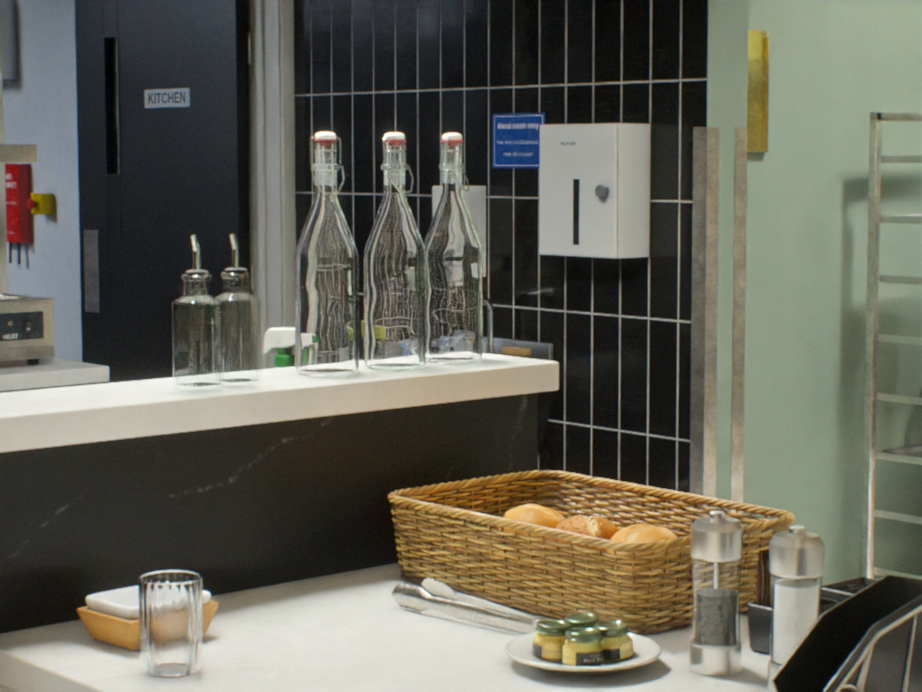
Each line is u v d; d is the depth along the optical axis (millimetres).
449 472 2606
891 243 5755
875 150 5513
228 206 6237
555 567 2215
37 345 4918
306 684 1967
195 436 2335
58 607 2229
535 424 2705
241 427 2378
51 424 2182
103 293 6808
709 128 4822
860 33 5587
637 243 4958
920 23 5770
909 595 1667
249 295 6255
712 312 4878
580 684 1966
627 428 5093
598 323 5150
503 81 5368
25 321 4880
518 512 2426
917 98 5787
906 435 5872
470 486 2545
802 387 5530
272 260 6162
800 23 5409
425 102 5625
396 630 2189
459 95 5511
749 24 5269
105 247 6779
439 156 5594
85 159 6835
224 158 6235
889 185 5728
